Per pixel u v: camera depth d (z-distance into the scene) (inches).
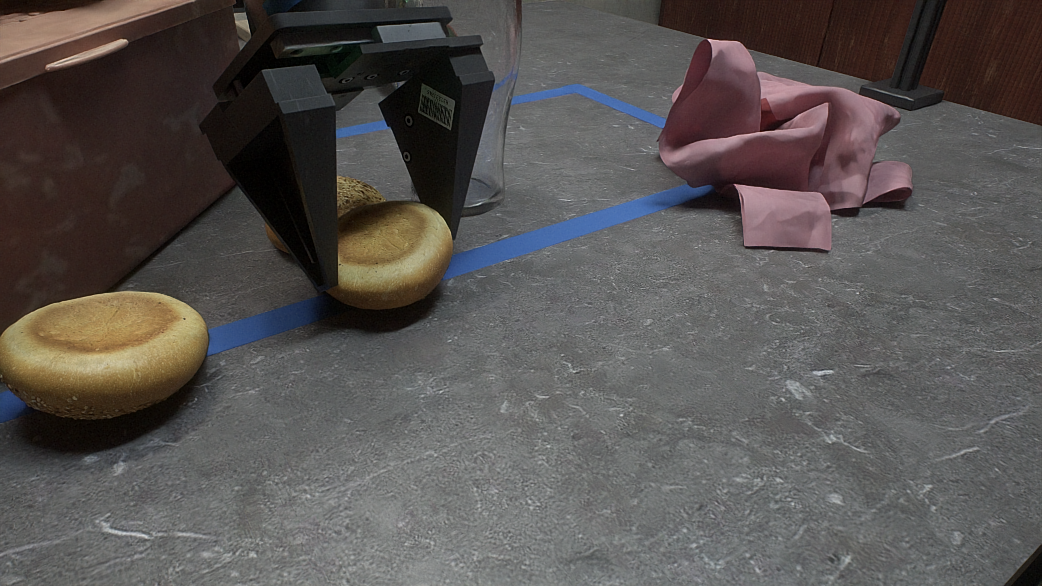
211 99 17.00
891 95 26.56
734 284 15.02
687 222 17.58
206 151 17.02
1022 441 11.05
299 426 10.99
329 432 10.89
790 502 9.89
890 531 9.49
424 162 14.47
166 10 14.77
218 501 9.68
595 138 22.79
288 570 8.77
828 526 9.54
